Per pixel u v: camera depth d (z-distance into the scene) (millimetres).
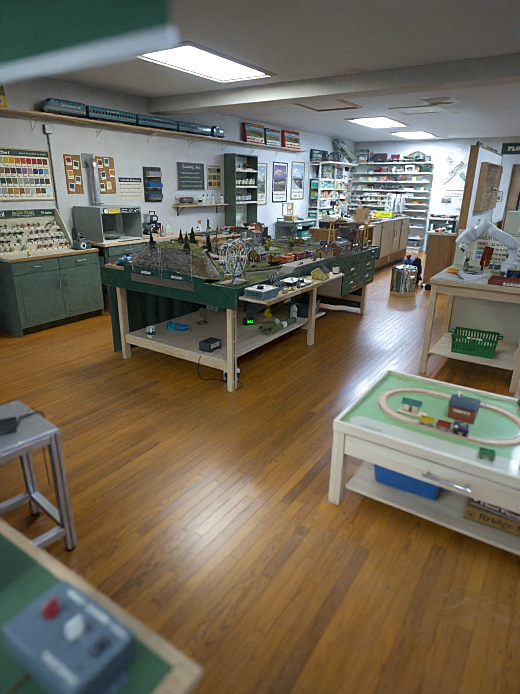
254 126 7997
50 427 1832
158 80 4997
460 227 6660
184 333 4172
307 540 2100
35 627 933
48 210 5195
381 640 1643
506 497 1831
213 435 2963
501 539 1993
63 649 890
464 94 5499
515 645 1632
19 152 4827
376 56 3943
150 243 3677
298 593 1827
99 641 899
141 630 1005
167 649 965
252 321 4441
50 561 1183
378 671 1538
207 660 1565
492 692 1479
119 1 624
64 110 4989
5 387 3604
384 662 1567
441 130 9036
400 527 2189
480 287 3544
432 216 10731
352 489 2320
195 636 1647
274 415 3233
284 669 1540
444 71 4112
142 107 6037
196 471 2590
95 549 2030
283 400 3458
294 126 8764
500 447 2028
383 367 4116
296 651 1600
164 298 4607
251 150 8185
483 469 1852
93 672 850
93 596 1085
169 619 1710
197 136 6735
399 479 2287
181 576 1897
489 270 4111
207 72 4589
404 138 10650
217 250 4740
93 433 2965
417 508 2177
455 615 1743
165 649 965
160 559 1981
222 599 1795
